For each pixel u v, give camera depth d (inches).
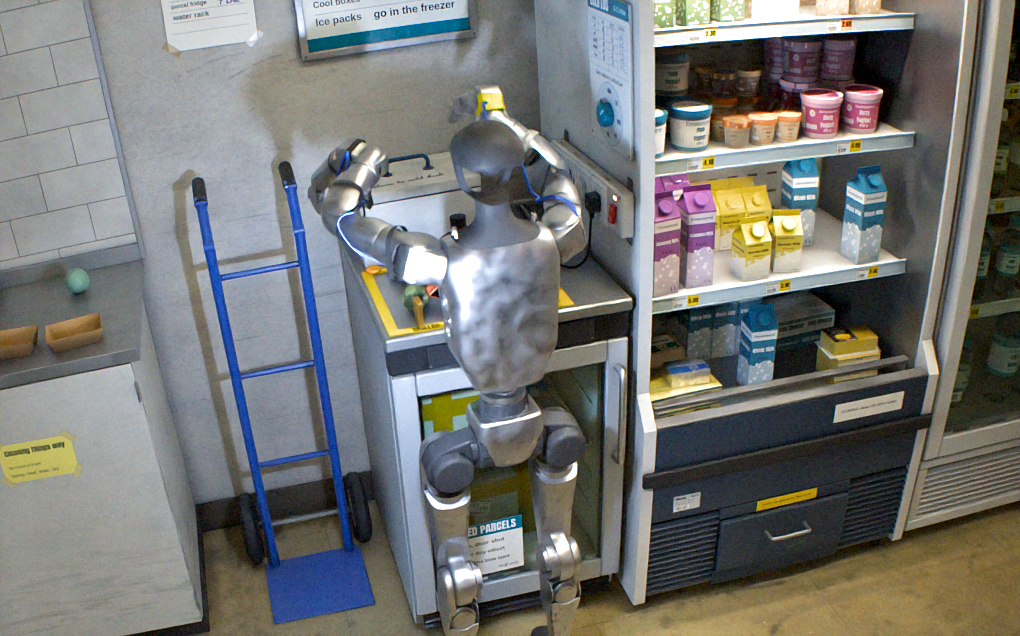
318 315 105.40
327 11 87.92
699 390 90.40
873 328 94.92
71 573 93.57
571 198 69.48
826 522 94.60
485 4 89.84
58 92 88.21
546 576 85.75
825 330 93.68
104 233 96.53
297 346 107.02
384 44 90.20
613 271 84.82
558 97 88.43
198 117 91.96
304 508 118.36
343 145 73.52
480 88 72.56
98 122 90.42
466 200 88.90
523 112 96.35
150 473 88.87
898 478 93.97
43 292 94.95
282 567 110.57
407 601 103.90
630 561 95.51
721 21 77.53
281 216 98.76
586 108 82.19
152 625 98.57
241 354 106.51
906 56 78.99
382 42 90.11
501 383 71.85
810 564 99.66
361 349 99.30
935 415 90.52
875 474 93.54
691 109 79.63
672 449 86.90
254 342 105.97
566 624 88.98
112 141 91.64
